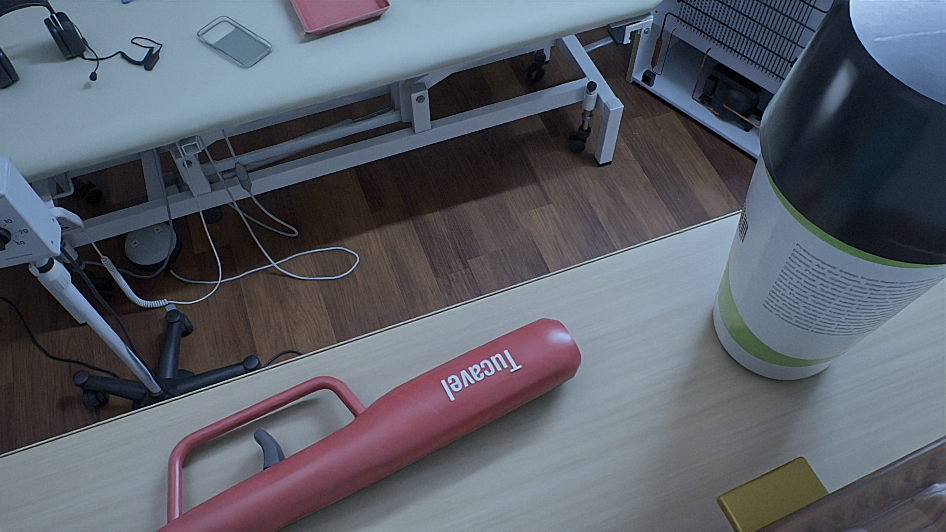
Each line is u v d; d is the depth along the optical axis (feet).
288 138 7.350
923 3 0.581
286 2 5.127
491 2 5.101
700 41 6.860
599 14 5.185
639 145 7.251
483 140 7.307
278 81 4.764
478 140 7.307
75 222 4.992
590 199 6.909
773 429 0.903
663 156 7.174
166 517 0.855
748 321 0.855
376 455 0.831
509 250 6.618
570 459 0.887
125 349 4.904
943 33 0.562
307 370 0.952
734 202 6.872
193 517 0.805
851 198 0.609
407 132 6.386
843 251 0.660
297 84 4.786
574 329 0.979
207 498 0.866
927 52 0.552
